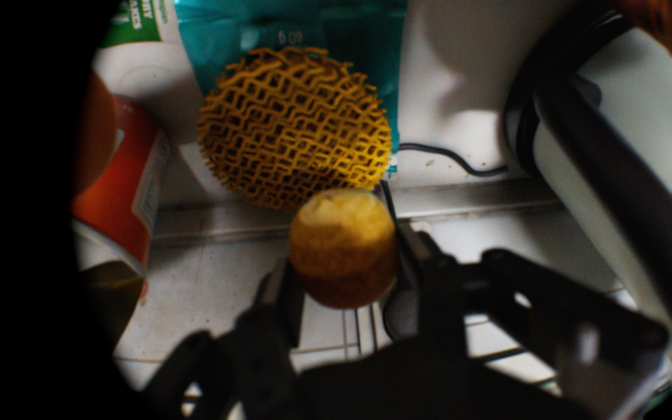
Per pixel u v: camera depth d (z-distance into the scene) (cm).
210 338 8.1
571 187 19.2
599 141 10.6
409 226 13.5
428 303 7.4
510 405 5.1
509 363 20.6
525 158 26.1
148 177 16.0
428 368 5.3
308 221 11.0
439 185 29.8
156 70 16.0
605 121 11.0
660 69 14.3
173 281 22.1
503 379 5.6
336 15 15.4
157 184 17.1
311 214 11.2
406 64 19.3
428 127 23.8
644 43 15.3
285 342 9.6
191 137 20.2
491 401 5.2
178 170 22.2
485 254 9.9
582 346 6.1
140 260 14.0
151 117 17.6
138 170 15.2
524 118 22.7
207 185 24.1
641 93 14.7
